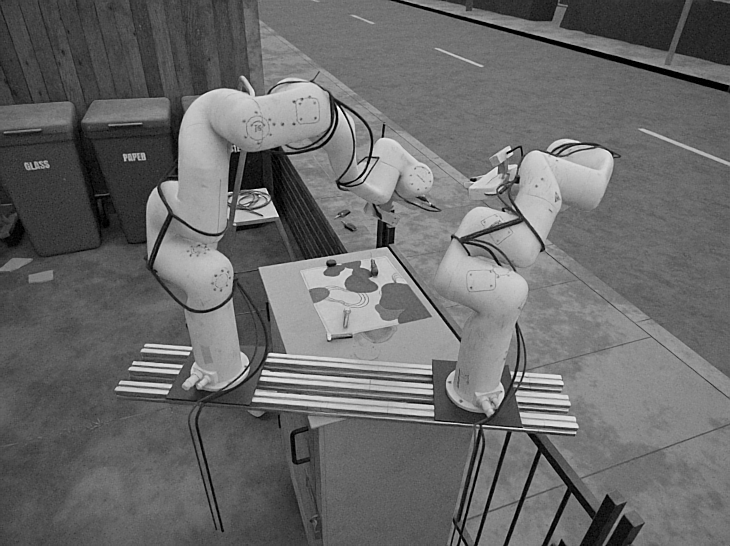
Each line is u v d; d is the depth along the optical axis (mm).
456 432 1252
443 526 1513
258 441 2090
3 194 3425
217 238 904
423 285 1643
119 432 2103
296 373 1153
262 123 787
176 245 940
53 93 3212
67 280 3004
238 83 2056
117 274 3076
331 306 1368
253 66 3526
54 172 2913
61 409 2193
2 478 1908
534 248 916
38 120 2758
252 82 3581
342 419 1047
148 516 1804
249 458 2020
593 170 989
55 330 2625
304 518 1622
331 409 1035
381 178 1046
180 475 1945
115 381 2341
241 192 2299
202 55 3387
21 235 3426
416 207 1271
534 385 1121
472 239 926
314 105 826
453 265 927
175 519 1798
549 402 1067
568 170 992
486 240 937
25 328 2629
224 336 1002
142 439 2078
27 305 2791
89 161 3505
